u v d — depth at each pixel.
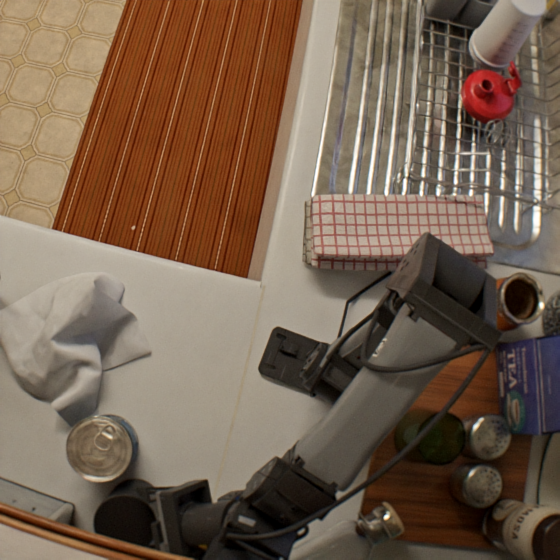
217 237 1.851
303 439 0.502
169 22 2.181
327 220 0.866
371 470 0.763
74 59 2.132
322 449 0.471
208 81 2.076
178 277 0.903
